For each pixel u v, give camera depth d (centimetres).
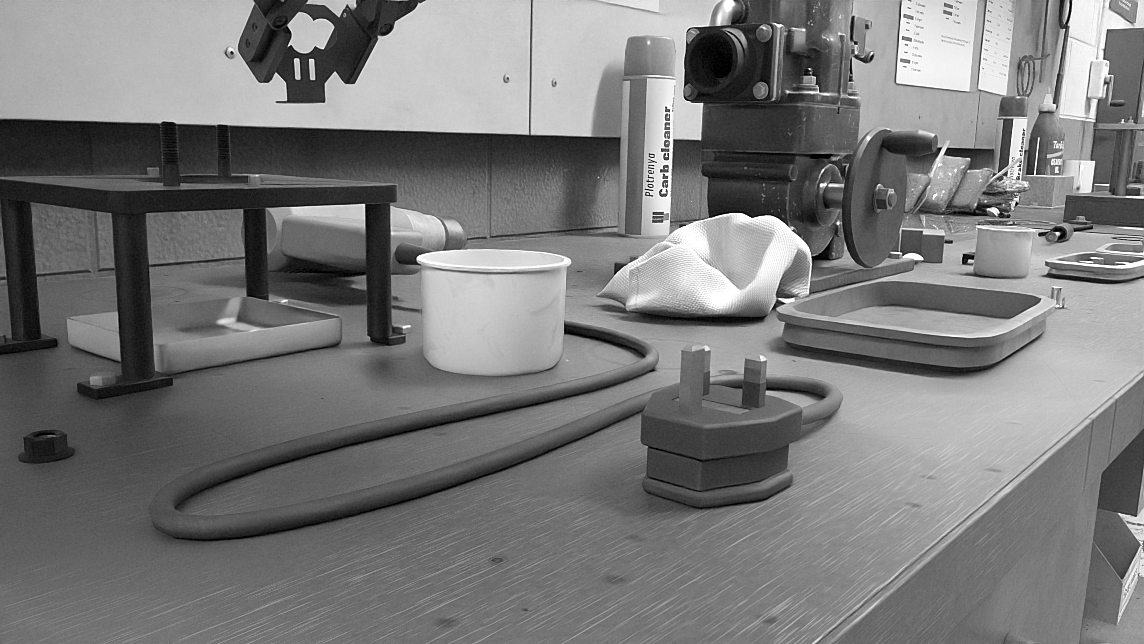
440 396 44.8
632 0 122.0
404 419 38.9
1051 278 92.3
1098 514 187.6
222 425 39.6
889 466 36.6
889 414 43.8
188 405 42.3
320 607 24.6
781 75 78.9
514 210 116.1
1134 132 332.4
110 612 24.1
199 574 26.2
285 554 27.6
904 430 41.3
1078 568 55.5
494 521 30.4
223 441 37.5
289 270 76.6
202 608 24.4
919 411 44.4
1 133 72.4
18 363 49.0
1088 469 44.6
